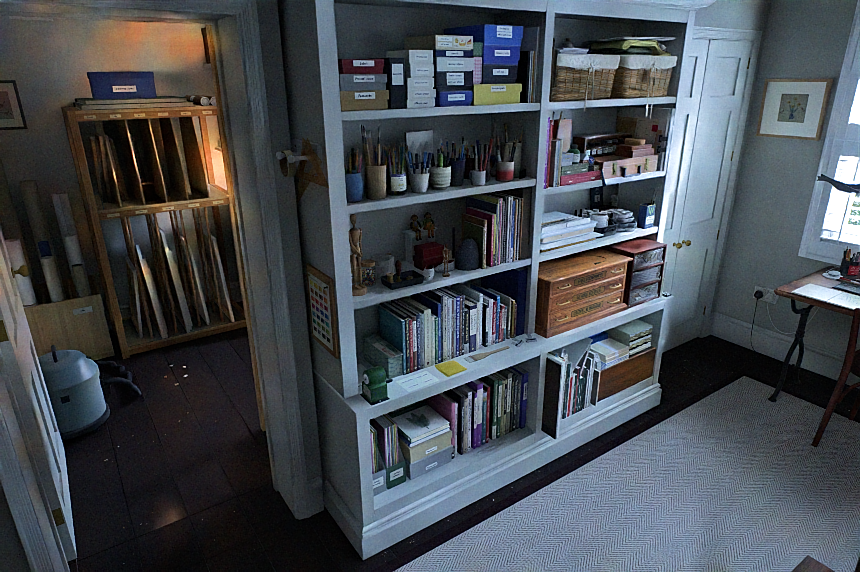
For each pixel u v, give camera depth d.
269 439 2.499
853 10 3.062
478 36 2.035
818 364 3.567
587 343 2.762
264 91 1.828
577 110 2.782
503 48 2.076
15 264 3.439
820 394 3.357
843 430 3.009
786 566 2.184
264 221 1.965
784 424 3.064
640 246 2.873
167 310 4.180
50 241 3.755
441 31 2.222
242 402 3.314
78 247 3.713
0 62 3.486
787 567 2.179
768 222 3.657
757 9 3.321
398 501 2.280
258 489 2.616
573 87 2.334
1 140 3.597
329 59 1.691
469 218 2.340
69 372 2.855
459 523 2.405
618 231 2.843
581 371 2.776
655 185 2.929
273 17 1.800
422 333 2.242
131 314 4.223
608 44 2.519
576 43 2.651
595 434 2.960
